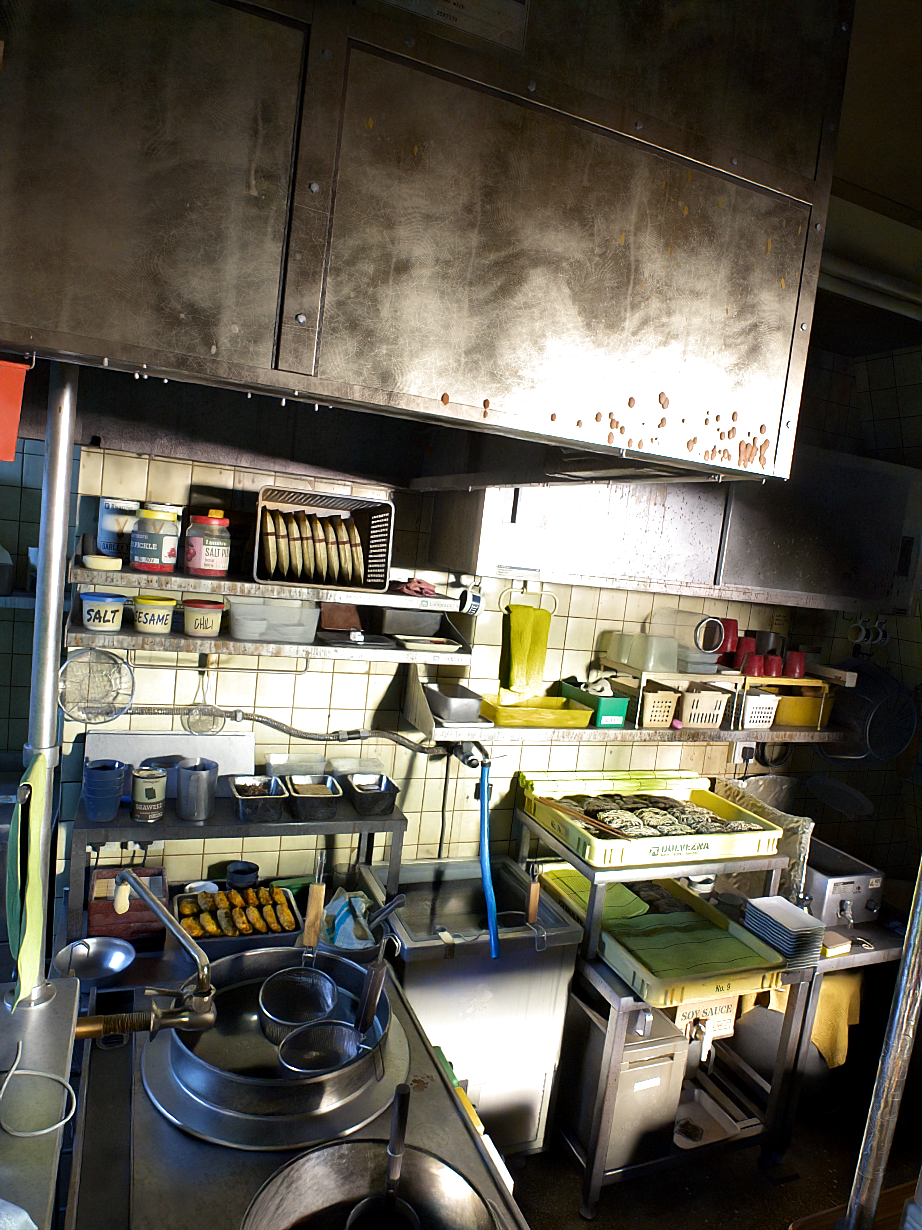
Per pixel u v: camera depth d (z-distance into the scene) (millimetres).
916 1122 2326
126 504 1718
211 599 1920
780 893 2267
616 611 2367
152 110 595
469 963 1812
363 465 2005
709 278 805
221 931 1720
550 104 711
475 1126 1262
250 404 1880
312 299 657
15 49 556
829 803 2625
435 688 2130
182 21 593
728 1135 1994
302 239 647
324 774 2094
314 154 640
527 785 2286
